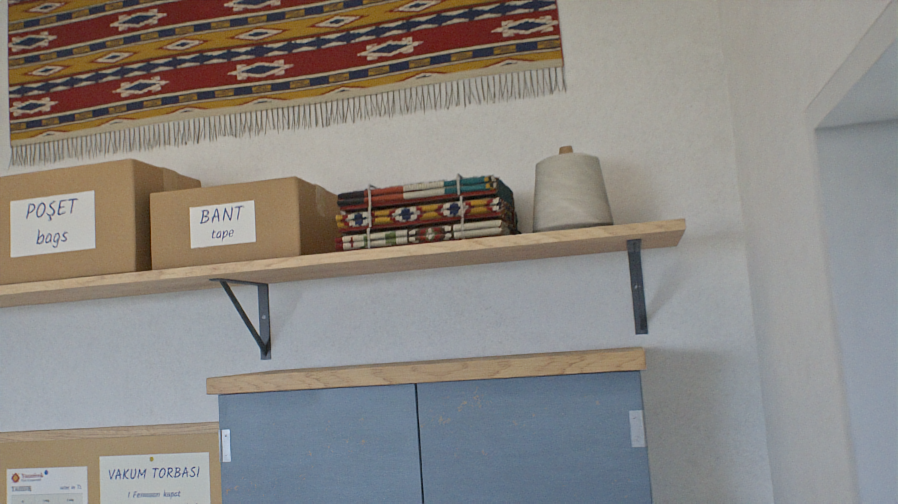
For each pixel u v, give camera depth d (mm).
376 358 1592
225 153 1716
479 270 1560
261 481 1369
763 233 1244
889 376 829
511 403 1281
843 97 748
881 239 843
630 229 1238
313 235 1459
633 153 1511
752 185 1304
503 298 1543
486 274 1556
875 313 838
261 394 1384
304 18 1695
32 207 1520
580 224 1341
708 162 1478
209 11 1751
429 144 1609
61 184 1509
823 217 862
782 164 1050
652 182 1498
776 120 1062
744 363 1430
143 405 1704
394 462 1317
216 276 1438
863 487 825
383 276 1605
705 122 1486
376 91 1642
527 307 1531
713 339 1446
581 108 1543
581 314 1506
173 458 1661
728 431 1425
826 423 940
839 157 860
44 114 1828
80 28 1827
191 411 1676
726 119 1477
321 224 1503
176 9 1772
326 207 1537
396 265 1466
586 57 1550
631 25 1536
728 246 1455
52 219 1506
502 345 1535
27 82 1847
